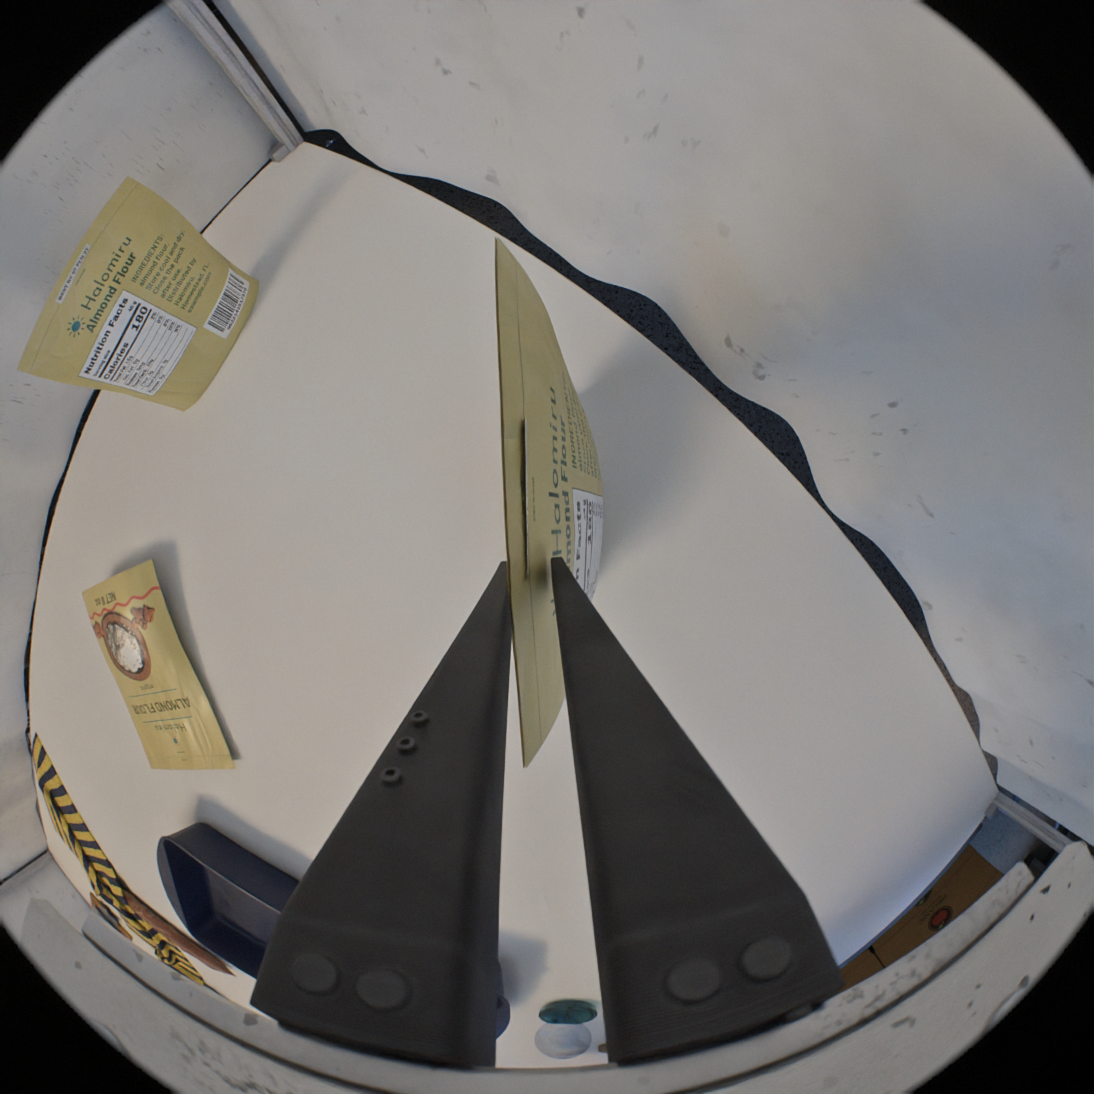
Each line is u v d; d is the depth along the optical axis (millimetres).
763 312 215
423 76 174
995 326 95
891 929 771
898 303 131
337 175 317
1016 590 177
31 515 309
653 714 60
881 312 144
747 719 331
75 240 168
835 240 131
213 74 140
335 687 338
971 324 107
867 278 132
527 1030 360
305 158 316
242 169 296
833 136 87
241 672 340
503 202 312
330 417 328
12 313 132
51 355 150
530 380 136
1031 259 51
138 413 333
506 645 99
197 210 292
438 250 320
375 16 107
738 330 250
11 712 316
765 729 331
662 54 93
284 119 262
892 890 338
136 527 338
